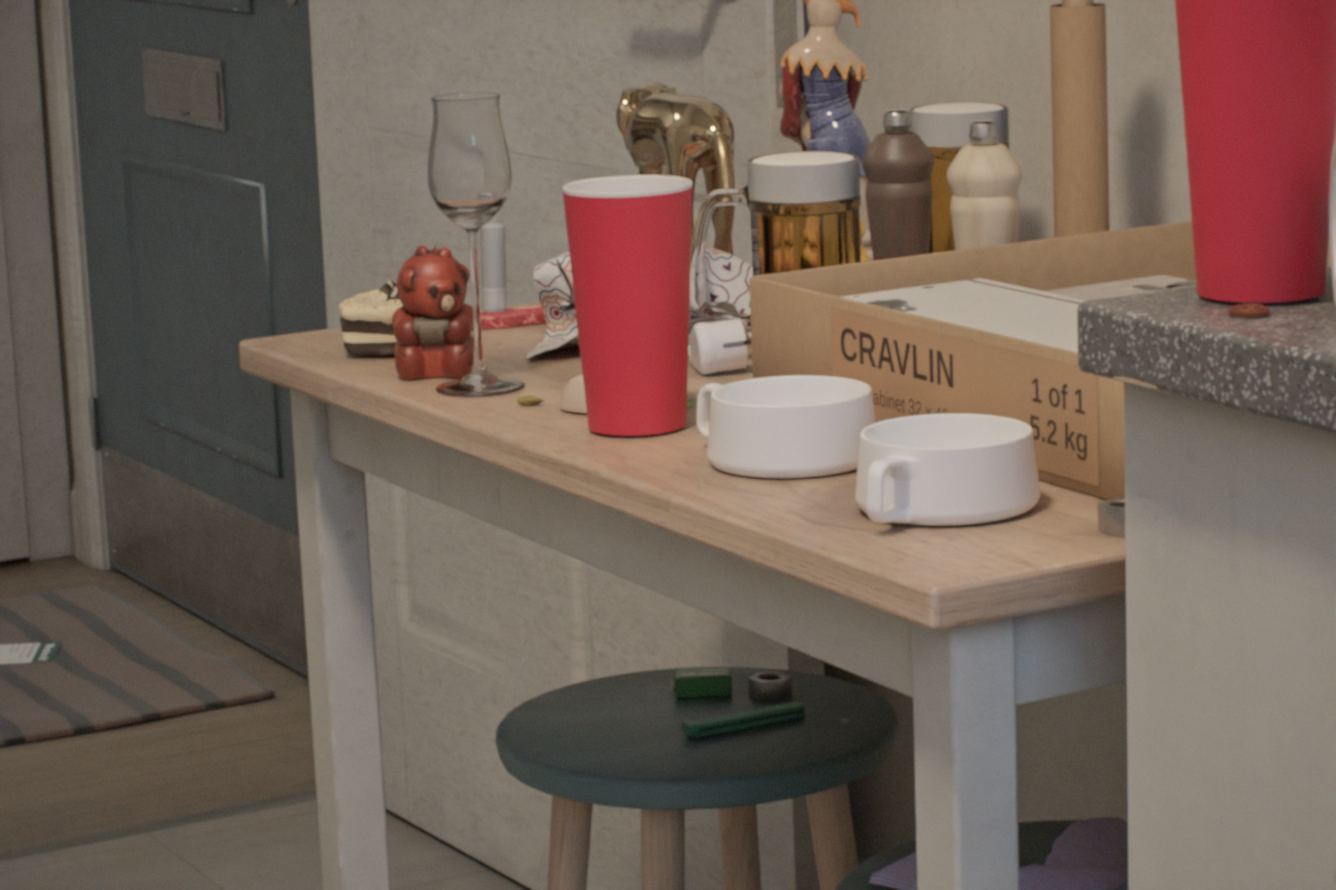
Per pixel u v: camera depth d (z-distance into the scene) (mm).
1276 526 1659
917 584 1821
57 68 4976
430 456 2467
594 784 2502
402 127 3595
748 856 2759
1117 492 1980
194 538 4756
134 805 3951
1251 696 1695
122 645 4645
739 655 3142
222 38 4410
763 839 3151
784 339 2297
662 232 2192
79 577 5074
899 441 2024
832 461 2081
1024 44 2815
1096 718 2856
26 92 5057
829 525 1958
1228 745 1717
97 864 3742
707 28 3035
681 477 2101
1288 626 1661
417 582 3723
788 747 2552
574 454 2181
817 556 1909
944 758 1875
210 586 4725
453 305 2444
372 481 3784
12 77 5042
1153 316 1681
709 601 2120
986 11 2857
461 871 3677
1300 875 1678
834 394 2163
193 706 4327
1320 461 1622
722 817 2752
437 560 3672
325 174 3899
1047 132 2803
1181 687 1747
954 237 2482
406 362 2451
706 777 2486
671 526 2059
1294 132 1671
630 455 2172
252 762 4105
